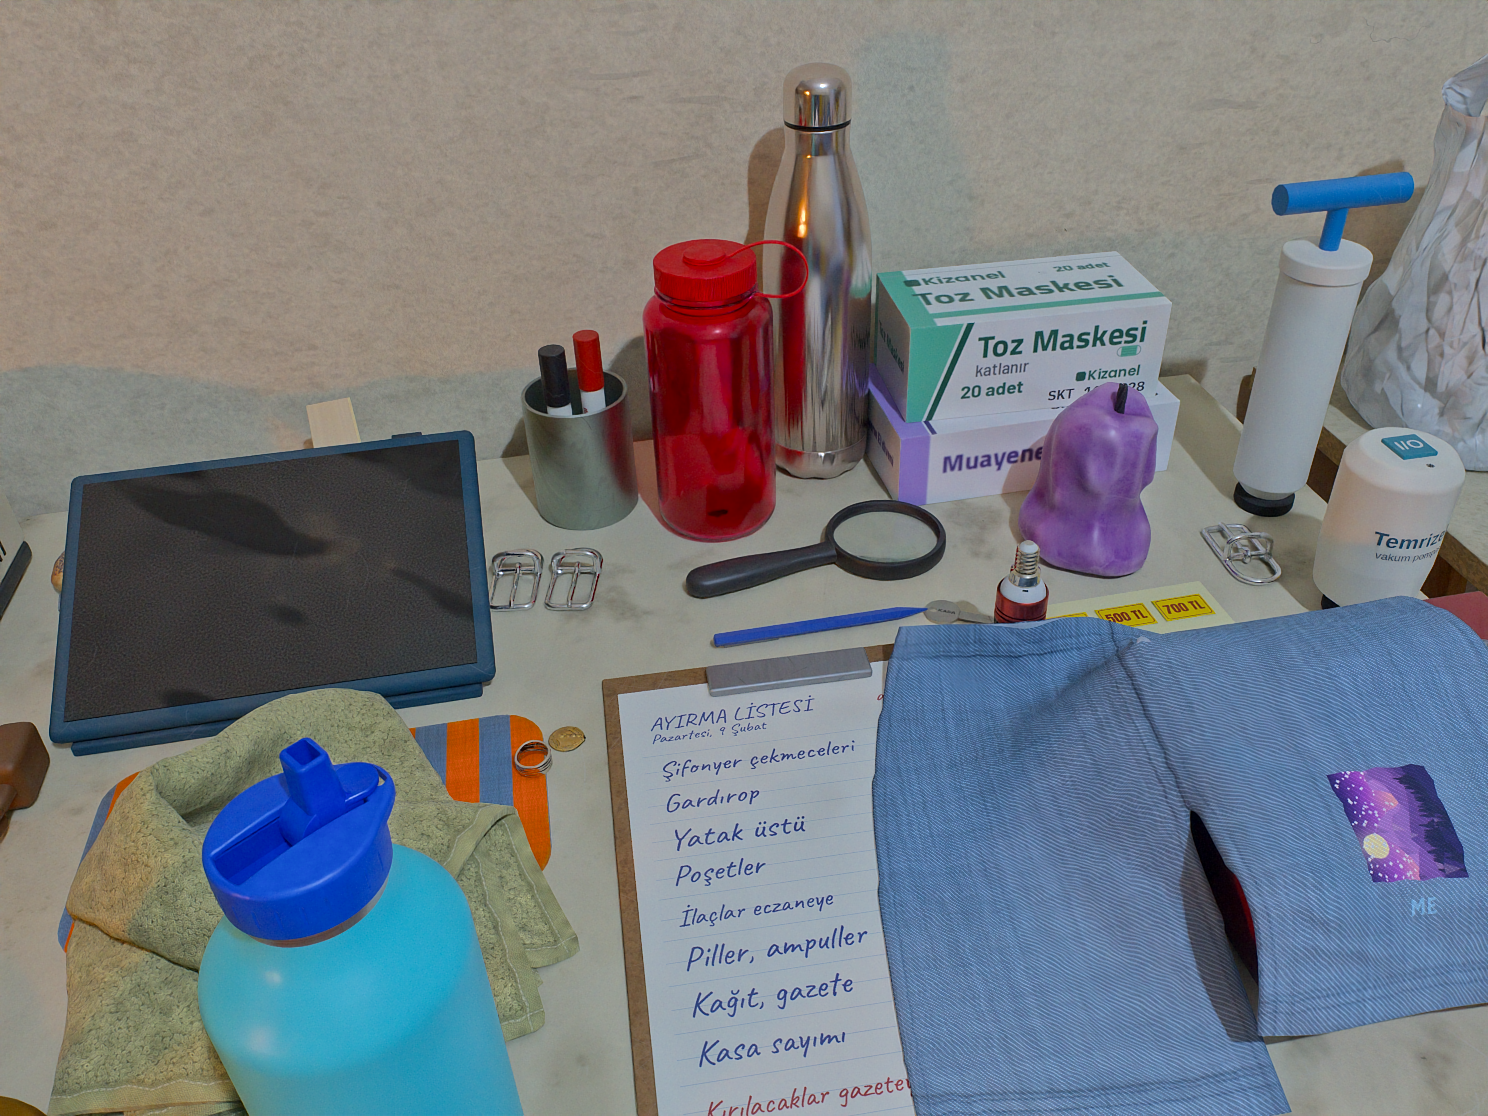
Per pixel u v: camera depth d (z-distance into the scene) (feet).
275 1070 1.219
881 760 2.263
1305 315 2.600
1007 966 1.890
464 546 2.578
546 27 2.716
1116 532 2.705
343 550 2.558
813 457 3.047
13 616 2.757
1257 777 1.825
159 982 1.833
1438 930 1.695
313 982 1.221
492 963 1.889
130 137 2.687
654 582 2.781
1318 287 2.557
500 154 2.856
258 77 2.666
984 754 2.226
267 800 1.243
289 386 3.088
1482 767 1.786
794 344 2.878
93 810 2.260
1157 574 2.742
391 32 2.664
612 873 2.098
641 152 2.915
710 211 3.030
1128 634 2.409
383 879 1.238
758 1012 1.851
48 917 2.062
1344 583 2.481
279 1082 1.229
